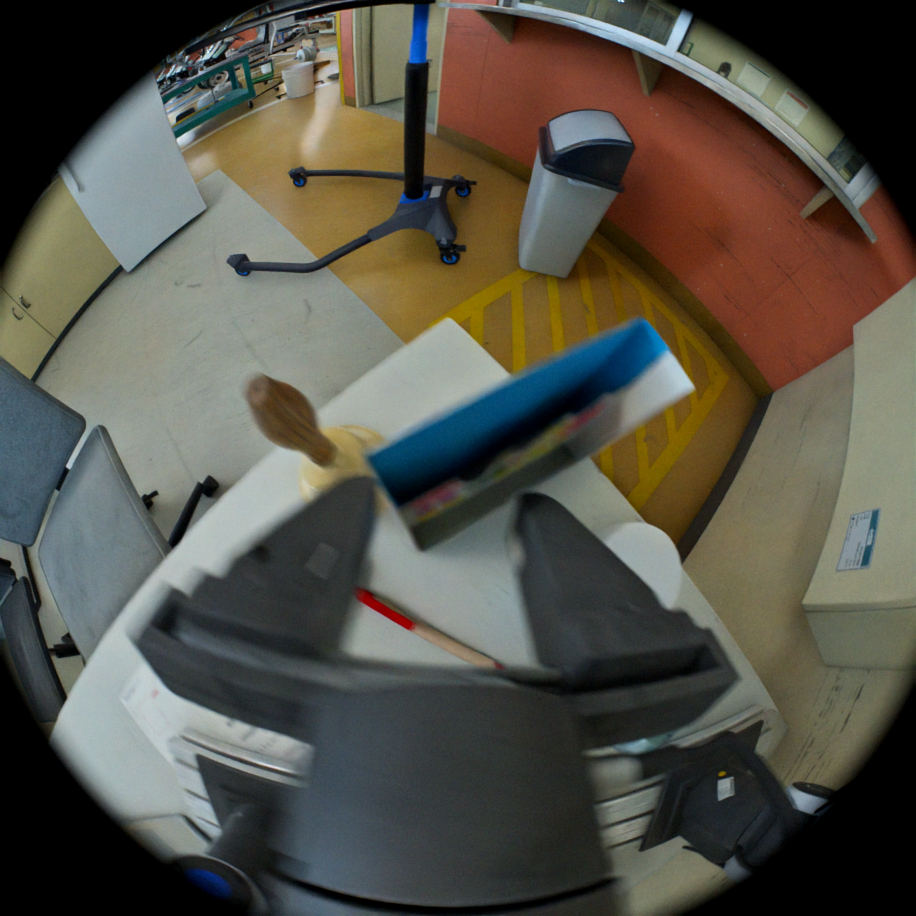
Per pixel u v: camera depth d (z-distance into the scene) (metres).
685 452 1.117
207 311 1.073
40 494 0.373
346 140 1.440
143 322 1.038
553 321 1.183
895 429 0.236
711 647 0.071
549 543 0.112
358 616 0.245
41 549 0.389
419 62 0.537
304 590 0.078
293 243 1.183
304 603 0.067
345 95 1.519
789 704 0.272
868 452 0.290
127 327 1.025
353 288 1.144
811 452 0.662
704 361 1.236
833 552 0.275
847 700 0.172
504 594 0.260
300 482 0.256
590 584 0.095
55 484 0.423
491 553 0.267
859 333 0.435
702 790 0.164
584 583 0.095
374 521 0.137
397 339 1.104
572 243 1.050
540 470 0.287
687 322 1.280
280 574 0.082
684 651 0.068
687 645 0.067
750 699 0.247
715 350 1.264
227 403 0.997
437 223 1.090
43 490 0.381
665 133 0.731
